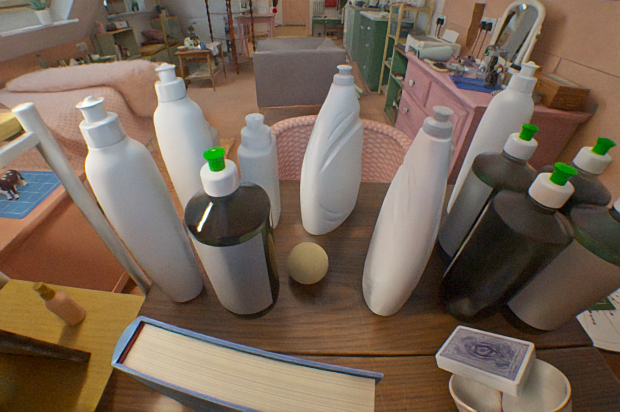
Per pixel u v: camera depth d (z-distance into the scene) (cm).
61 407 33.3
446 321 33.5
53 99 142.9
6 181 69.4
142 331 12.9
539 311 27.9
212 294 37.2
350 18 445.3
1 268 59.2
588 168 25.9
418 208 23.6
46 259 73.2
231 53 442.2
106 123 19.3
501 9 135.6
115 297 47.9
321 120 34.6
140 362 11.7
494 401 25.4
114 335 42.2
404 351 30.8
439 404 26.0
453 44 165.9
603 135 83.8
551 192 20.8
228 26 411.9
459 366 25.9
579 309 25.0
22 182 79.9
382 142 95.6
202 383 11.2
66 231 80.8
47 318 43.7
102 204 22.7
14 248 61.9
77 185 28.3
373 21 274.5
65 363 38.0
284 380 11.4
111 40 285.0
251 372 11.6
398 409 26.0
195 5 428.4
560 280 24.8
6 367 36.7
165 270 30.2
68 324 43.2
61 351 33.5
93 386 35.8
